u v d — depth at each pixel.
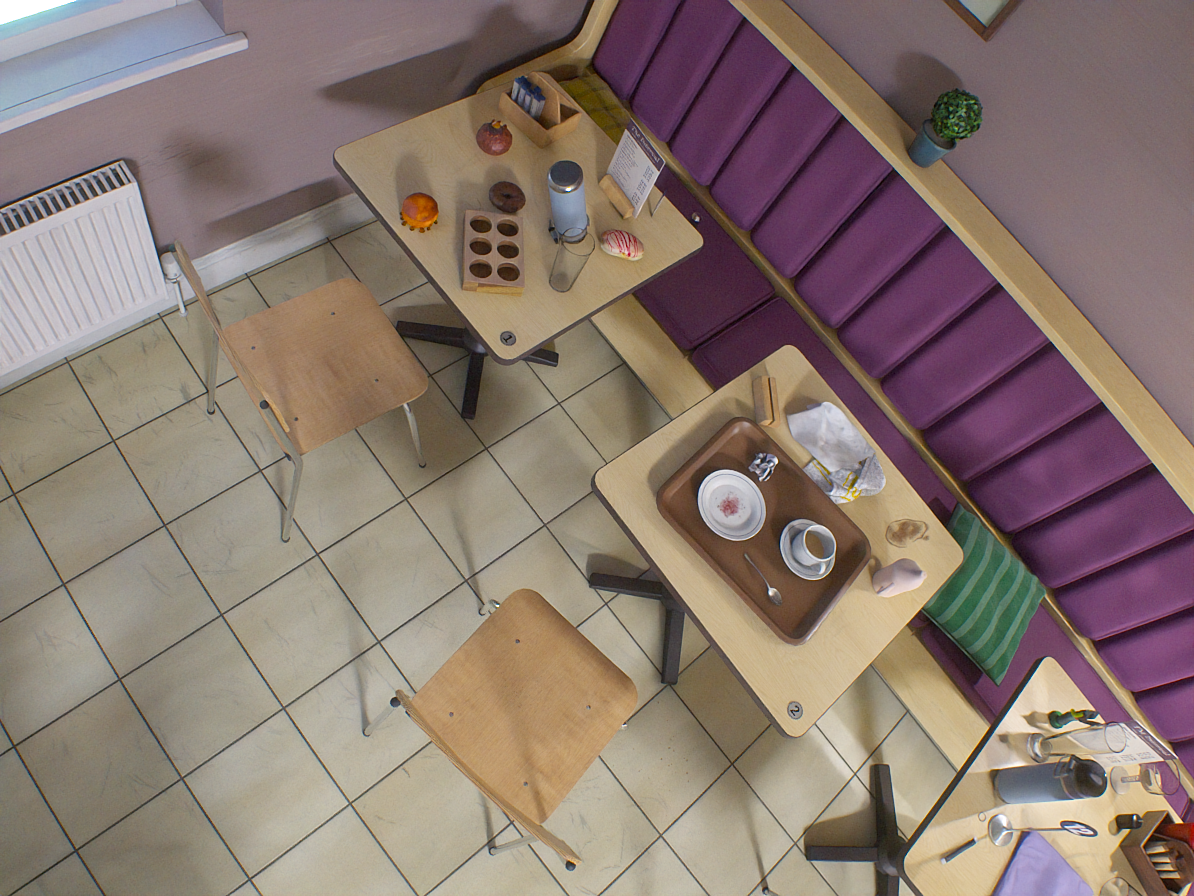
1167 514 1.889
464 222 1.831
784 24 2.080
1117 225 1.782
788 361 1.977
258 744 1.924
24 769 1.732
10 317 1.811
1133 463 1.912
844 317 2.376
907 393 2.313
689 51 2.317
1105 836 1.673
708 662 2.369
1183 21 1.457
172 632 1.972
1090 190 1.792
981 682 2.092
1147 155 1.651
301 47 1.885
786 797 2.259
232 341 1.881
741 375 1.914
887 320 2.262
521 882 1.965
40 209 1.661
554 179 1.699
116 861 1.714
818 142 2.178
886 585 1.727
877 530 1.841
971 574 2.079
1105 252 1.837
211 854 1.786
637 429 2.641
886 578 1.723
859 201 2.169
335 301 2.009
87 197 1.728
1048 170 1.847
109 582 1.974
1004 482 2.212
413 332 2.506
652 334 2.449
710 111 2.370
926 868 1.525
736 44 2.195
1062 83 1.717
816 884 2.172
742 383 1.905
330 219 2.538
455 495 2.361
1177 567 1.929
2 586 1.884
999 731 1.709
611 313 2.557
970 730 2.219
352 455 2.319
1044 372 1.983
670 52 2.368
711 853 2.131
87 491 2.049
